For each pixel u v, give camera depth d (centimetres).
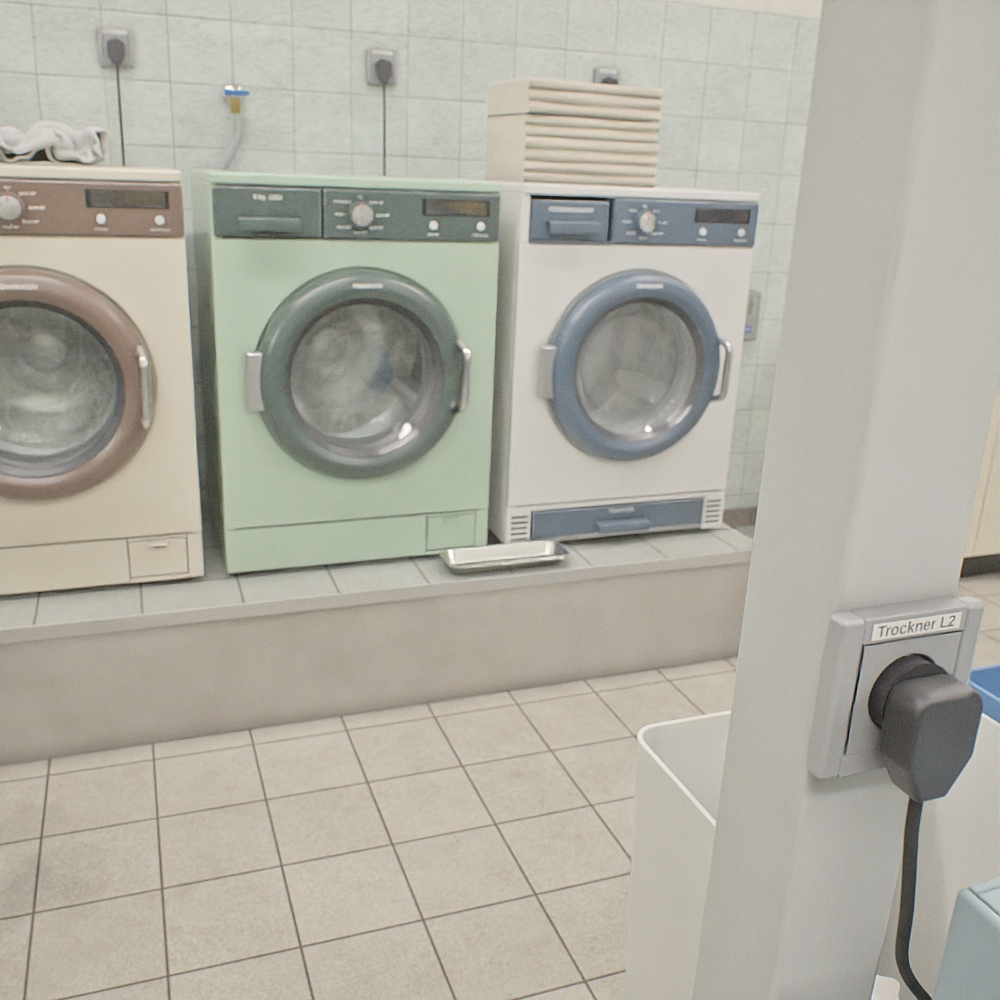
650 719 223.4
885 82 38.5
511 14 262.1
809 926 49.6
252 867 170.9
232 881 167.4
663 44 279.0
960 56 36.9
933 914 116.2
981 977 41.0
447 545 230.1
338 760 203.0
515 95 222.8
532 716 222.6
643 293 222.3
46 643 191.6
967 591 302.4
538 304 219.2
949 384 41.7
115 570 205.1
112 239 185.4
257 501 210.9
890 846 49.8
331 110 254.0
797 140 303.1
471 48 261.3
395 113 259.7
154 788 191.2
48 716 196.2
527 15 263.6
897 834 49.7
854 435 41.7
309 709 216.0
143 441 198.9
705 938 56.4
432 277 209.0
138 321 191.5
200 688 205.6
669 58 280.9
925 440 42.2
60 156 188.6
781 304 319.5
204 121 244.6
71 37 229.2
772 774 49.1
